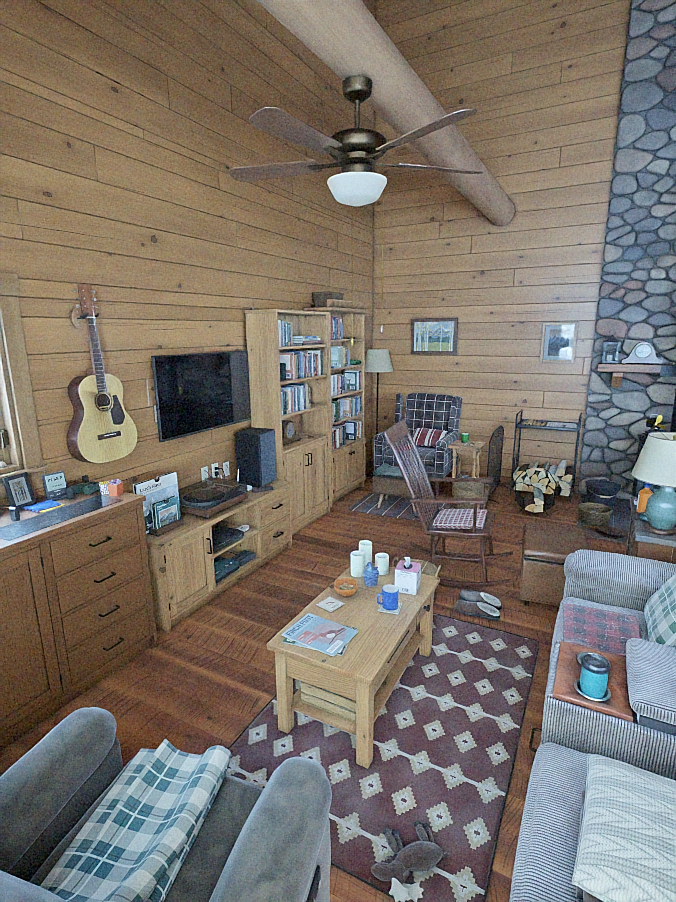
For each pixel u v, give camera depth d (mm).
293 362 4210
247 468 3891
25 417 2539
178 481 3559
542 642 2878
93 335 2697
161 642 2915
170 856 1184
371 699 1996
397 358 6174
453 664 2684
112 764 1547
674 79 4362
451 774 2019
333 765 2067
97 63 2704
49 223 2564
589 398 5207
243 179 2524
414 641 2674
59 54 2526
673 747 1465
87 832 1296
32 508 2447
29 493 2539
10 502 2448
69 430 2695
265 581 3617
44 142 2501
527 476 5330
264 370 4011
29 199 2465
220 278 3727
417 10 5251
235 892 1027
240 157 3784
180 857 1227
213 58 3441
